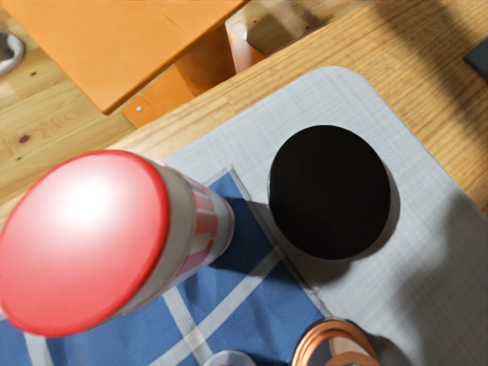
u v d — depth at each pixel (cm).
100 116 104.8
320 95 18.1
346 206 12.9
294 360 11.6
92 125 103.0
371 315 13.0
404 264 14.0
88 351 11.8
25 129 100.9
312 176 13.4
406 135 17.2
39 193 5.1
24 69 112.0
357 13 26.0
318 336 11.9
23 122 102.1
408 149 16.8
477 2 27.6
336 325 12.2
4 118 102.3
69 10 33.0
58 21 32.2
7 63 109.4
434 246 14.4
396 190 15.6
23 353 11.6
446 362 12.3
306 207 12.8
